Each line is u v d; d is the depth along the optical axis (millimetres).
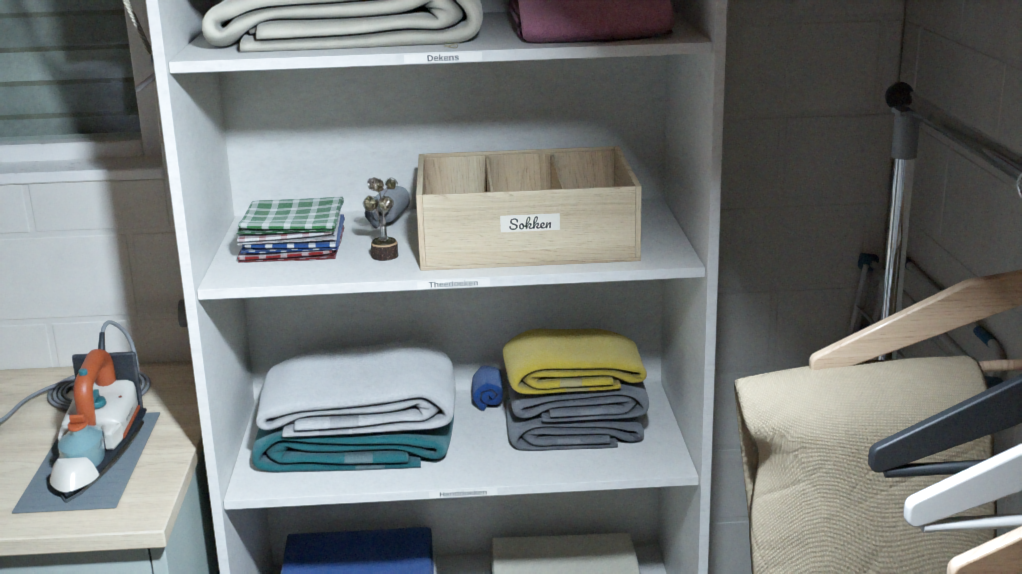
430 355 2169
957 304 1254
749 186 2241
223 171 2106
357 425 2017
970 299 1252
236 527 2079
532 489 1997
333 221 1944
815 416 1255
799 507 1292
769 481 1313
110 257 2221
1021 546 905
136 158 2228
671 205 2152
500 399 2237
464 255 1892
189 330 1852
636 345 2323
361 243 2028
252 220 1964
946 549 1301
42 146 2223
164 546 1752
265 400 2069
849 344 1272
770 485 1312
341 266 1925
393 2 1776
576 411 2071
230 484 2021
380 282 1857
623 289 2282
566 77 2137
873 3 2137
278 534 2423
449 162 2087
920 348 2143
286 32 1763
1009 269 1784
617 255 1906
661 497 2409
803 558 1309
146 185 2178
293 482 2022
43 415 2097
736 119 2197
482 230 1879
